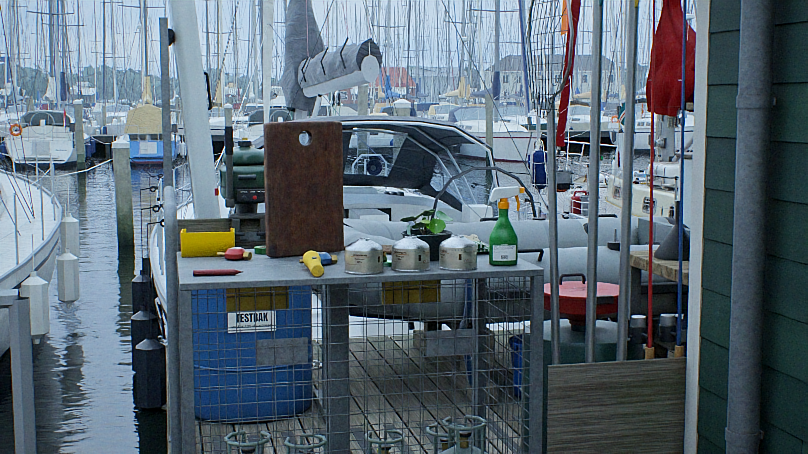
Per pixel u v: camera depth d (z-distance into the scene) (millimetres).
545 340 3268
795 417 2589
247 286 2811
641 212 12471
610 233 5884
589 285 3050
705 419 3027
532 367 3023
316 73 11084
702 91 2984
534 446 3046
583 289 3364
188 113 5052
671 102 13219
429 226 3105
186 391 2807
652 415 3120
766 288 2699
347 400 3474
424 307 4733
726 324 2899
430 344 2964
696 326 3057
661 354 5208
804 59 2510
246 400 4520
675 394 3128
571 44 2798
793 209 2576
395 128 9922
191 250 3224
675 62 13129
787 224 2601
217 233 3230
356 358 5715
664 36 13438
